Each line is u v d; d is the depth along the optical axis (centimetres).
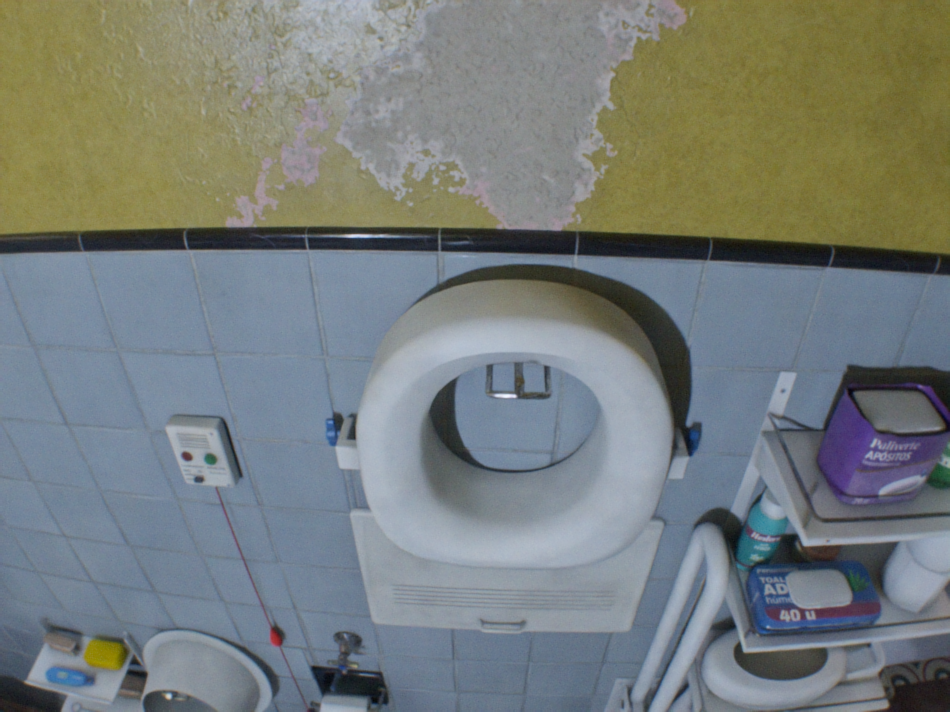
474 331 62.1
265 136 66.0
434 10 58.2
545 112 63.5
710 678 101.3
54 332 81.4
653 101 62.2
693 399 82.6
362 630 119.1
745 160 65.0
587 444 84.8
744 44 58.1
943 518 69.6
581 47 59.6
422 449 75.0
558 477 86.5
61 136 66.0
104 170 68.5
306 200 70.2
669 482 91.6
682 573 98.2
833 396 81.4
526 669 125.2
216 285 76.1
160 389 86.2
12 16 57.7
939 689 186.6
